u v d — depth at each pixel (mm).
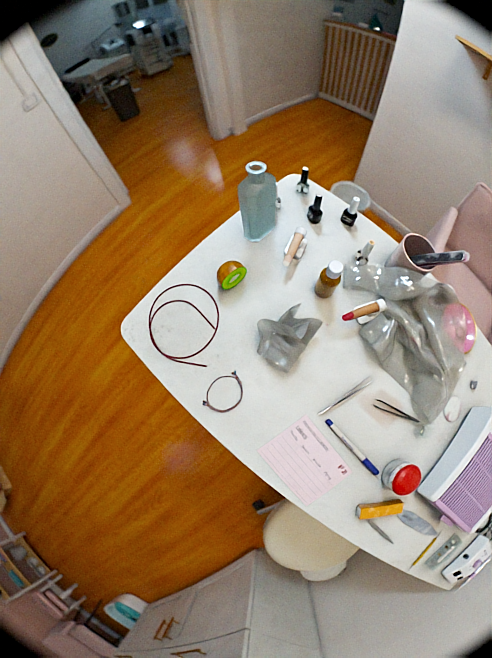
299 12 592
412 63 369
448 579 268
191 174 1494
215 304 477
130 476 1121
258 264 492
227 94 1188
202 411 441
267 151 1510
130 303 1315
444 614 188
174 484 1108
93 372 1247
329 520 383
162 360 464
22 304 1227
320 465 409
